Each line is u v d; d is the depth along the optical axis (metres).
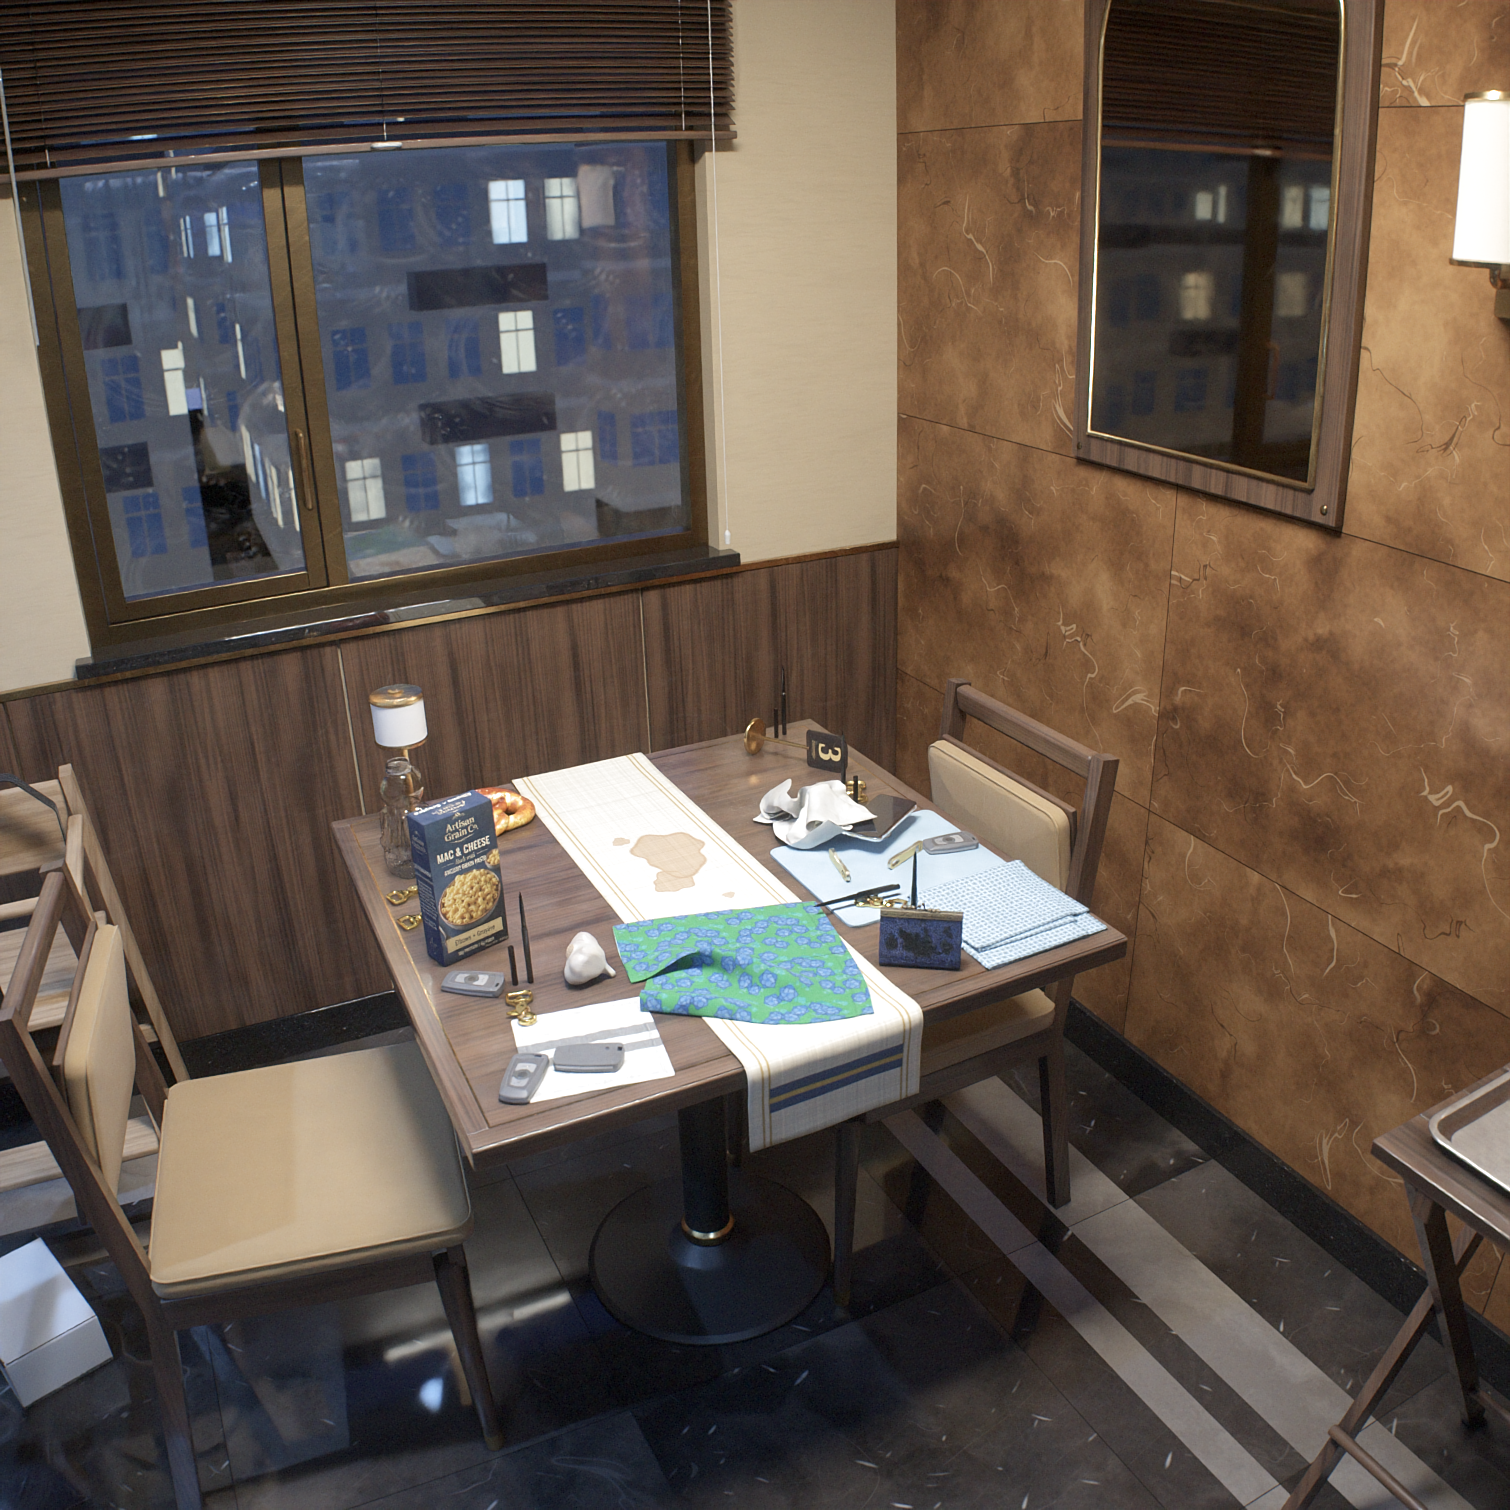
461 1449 1.817
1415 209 1.612
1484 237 1.399
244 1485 1.740
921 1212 2.279
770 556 2.882
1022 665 2.665
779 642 2.950
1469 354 1.592
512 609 2.641
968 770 2.158
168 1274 1.533
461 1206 1.662
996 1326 2.023
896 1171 2.383
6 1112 2.482
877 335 2.814
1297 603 1.964
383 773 2.630
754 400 2.737
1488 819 1.709
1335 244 1.722
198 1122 1.806
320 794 2.583
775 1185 2.335
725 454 2.750
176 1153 1.745
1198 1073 2.386
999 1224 2.241
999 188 2.405
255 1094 1.868
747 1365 1.968
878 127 2.646
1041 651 2.597
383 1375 1.946
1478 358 1.581
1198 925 2.317
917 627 3.007
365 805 2.635
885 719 3.157
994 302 2.499
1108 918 2.559
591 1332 2.036
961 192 2.514
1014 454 2.546
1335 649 1.912
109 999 1.600
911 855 1.933
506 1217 2.289
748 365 2.704
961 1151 2.428
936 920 1.645
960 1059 1.984
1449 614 1.709
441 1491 1.747
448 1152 1.761
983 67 2.361
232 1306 1.573
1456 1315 1.541
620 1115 1.429
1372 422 1.762
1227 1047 2.299
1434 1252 1.429
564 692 2.753
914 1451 1.804
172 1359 1.587
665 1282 2.104
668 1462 1.799
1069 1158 2.393
